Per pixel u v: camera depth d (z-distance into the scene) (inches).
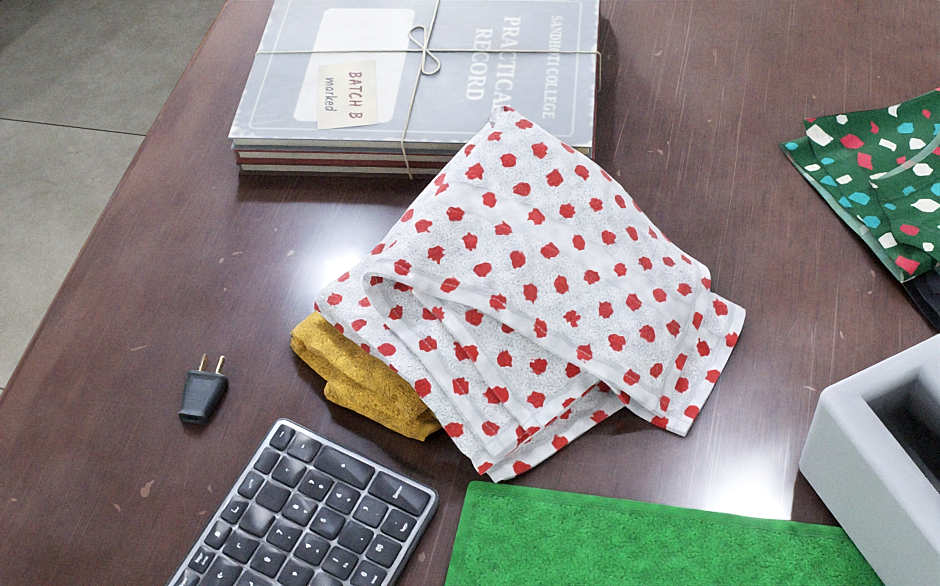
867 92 38.54
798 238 34.75
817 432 28.13
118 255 35.79
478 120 36.31
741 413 31.11
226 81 40.53
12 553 29.58
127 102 94.12
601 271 31.36
